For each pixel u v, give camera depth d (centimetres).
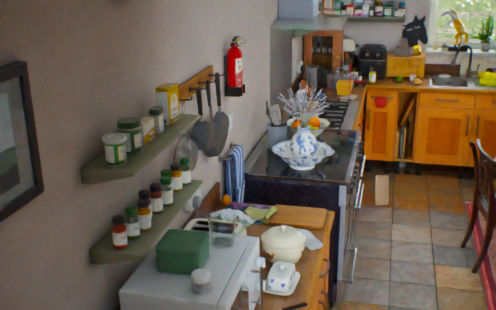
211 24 290.5
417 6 595.5
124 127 182.7
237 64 313.3
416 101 582.1
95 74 181.6
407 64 589.9
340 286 362.4
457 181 580.9
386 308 382.8
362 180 586.2
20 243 150.1
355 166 376.7
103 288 196.9
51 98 159.1
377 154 593.5
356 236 475.9
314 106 349.9
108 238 192.1
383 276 419.2
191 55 265.3
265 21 407.4
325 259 282.9
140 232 195.8
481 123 559.5
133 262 219.2
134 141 184.9
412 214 512.7
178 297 186.6
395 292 400.0
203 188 296.4
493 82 571.8
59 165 165.3
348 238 397.2
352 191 345.3
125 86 202.4
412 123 629.4
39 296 160.2
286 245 251.5
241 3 342.6
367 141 591.5
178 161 242.3
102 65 185.5
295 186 347.2
